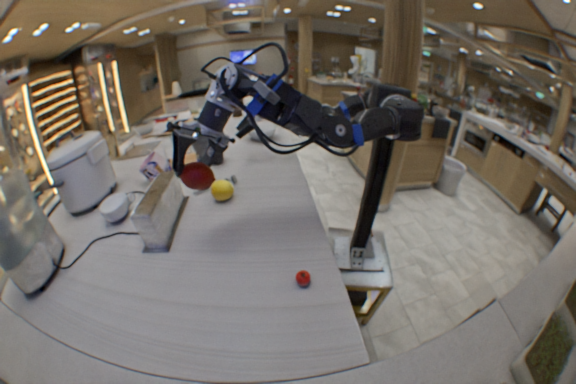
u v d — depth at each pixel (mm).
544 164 1305
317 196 2214
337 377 243
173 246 461
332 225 1855
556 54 736
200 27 4412
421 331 1010
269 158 844
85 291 312
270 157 851
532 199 1738
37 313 201
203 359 260
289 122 366
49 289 274
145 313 310
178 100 1667
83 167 484
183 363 247
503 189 2046
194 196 632
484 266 1326
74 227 479
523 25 867
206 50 5179
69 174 445
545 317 187
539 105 5680
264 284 392
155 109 6902
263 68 5816
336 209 2037
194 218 547
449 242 1608
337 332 309
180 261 426
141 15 1904
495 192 2246
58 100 1982
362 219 837
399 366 243
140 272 388
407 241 1662
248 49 5397
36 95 1368
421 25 1027
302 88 4680
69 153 426
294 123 367
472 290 1170
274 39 5325
